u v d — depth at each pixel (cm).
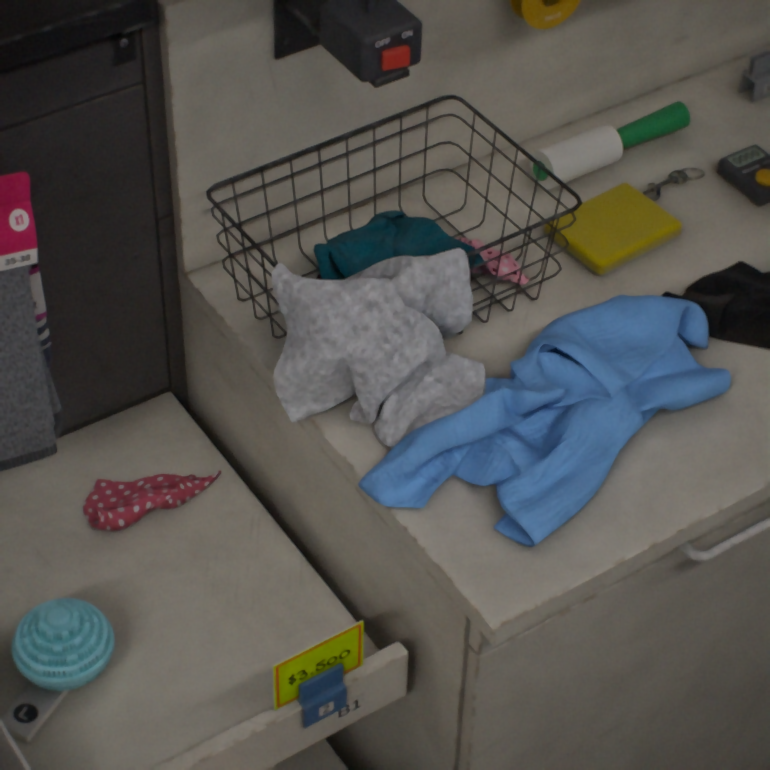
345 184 203.8
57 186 182.5
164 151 187.8
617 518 173.8
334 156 200.1
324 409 181.6
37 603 187.6
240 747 170.7
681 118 216.1
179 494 196.7
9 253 154.4
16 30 165.6
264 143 192.8
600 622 179.8
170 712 178.2
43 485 199.6
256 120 190.1
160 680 181.0
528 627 172.0
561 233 193.6
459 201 208.5
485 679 173.4
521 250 200.6
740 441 181.7
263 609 187.8
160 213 192.8
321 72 191.3
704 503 175.5
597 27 212.1
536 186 210.9
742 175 209.6
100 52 175.4
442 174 212.1
